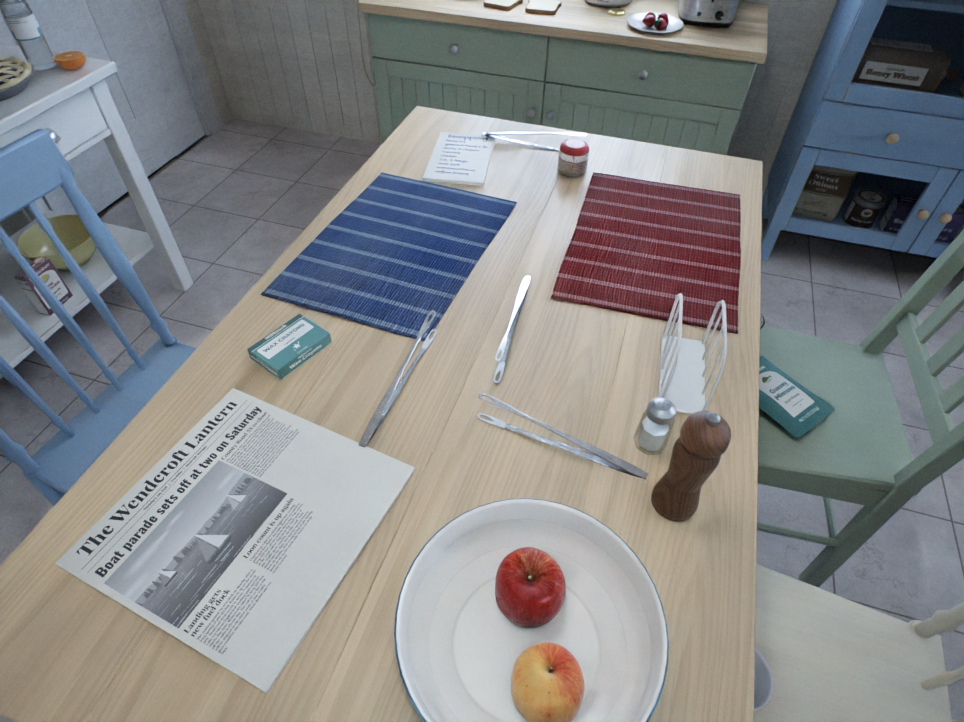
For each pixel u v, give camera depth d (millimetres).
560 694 539
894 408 1242
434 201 1196
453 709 574
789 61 2129
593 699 590
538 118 2092
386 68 2136
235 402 842
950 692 1291
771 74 2175
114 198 2511
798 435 1167
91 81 1578
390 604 659
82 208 1102
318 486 752
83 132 1627
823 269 2275
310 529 713
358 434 813
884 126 1835
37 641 629
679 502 707
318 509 731
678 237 1124
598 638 632
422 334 885
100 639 631
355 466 773
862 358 1337
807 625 943
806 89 2094
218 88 2907
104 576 671
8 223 2100
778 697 873
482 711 584
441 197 1206
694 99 1892
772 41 2103
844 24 1787
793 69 2143
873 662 907
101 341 1970
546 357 915
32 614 647
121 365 1899
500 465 783
